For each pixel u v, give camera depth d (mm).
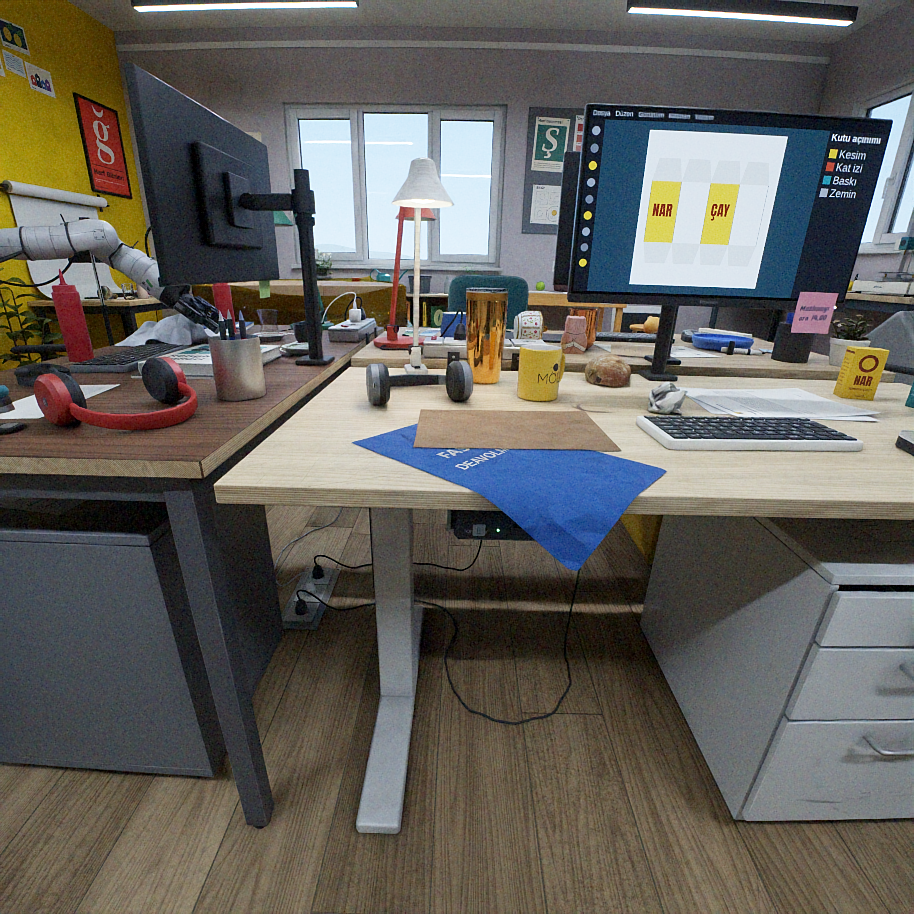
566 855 823
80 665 784
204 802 892
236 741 758
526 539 580
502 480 556
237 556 976
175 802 889
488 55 3572
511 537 578
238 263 1057
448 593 1509
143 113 716
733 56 3515
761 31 3376
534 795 922
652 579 1230
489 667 1228
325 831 852
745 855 820
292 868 795
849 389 986
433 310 4028
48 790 896
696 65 3562
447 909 746
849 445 676
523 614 1423
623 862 812
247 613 1028
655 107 784
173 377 743
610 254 873
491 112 3734
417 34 3528
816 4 2312
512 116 3723
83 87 3285
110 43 3512
